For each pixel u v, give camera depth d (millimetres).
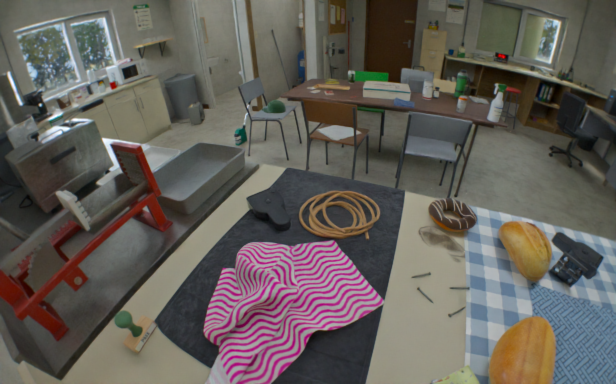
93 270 463
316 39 3027
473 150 2818
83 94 2389
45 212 634
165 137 3397
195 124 3698
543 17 2925
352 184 690
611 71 2535
